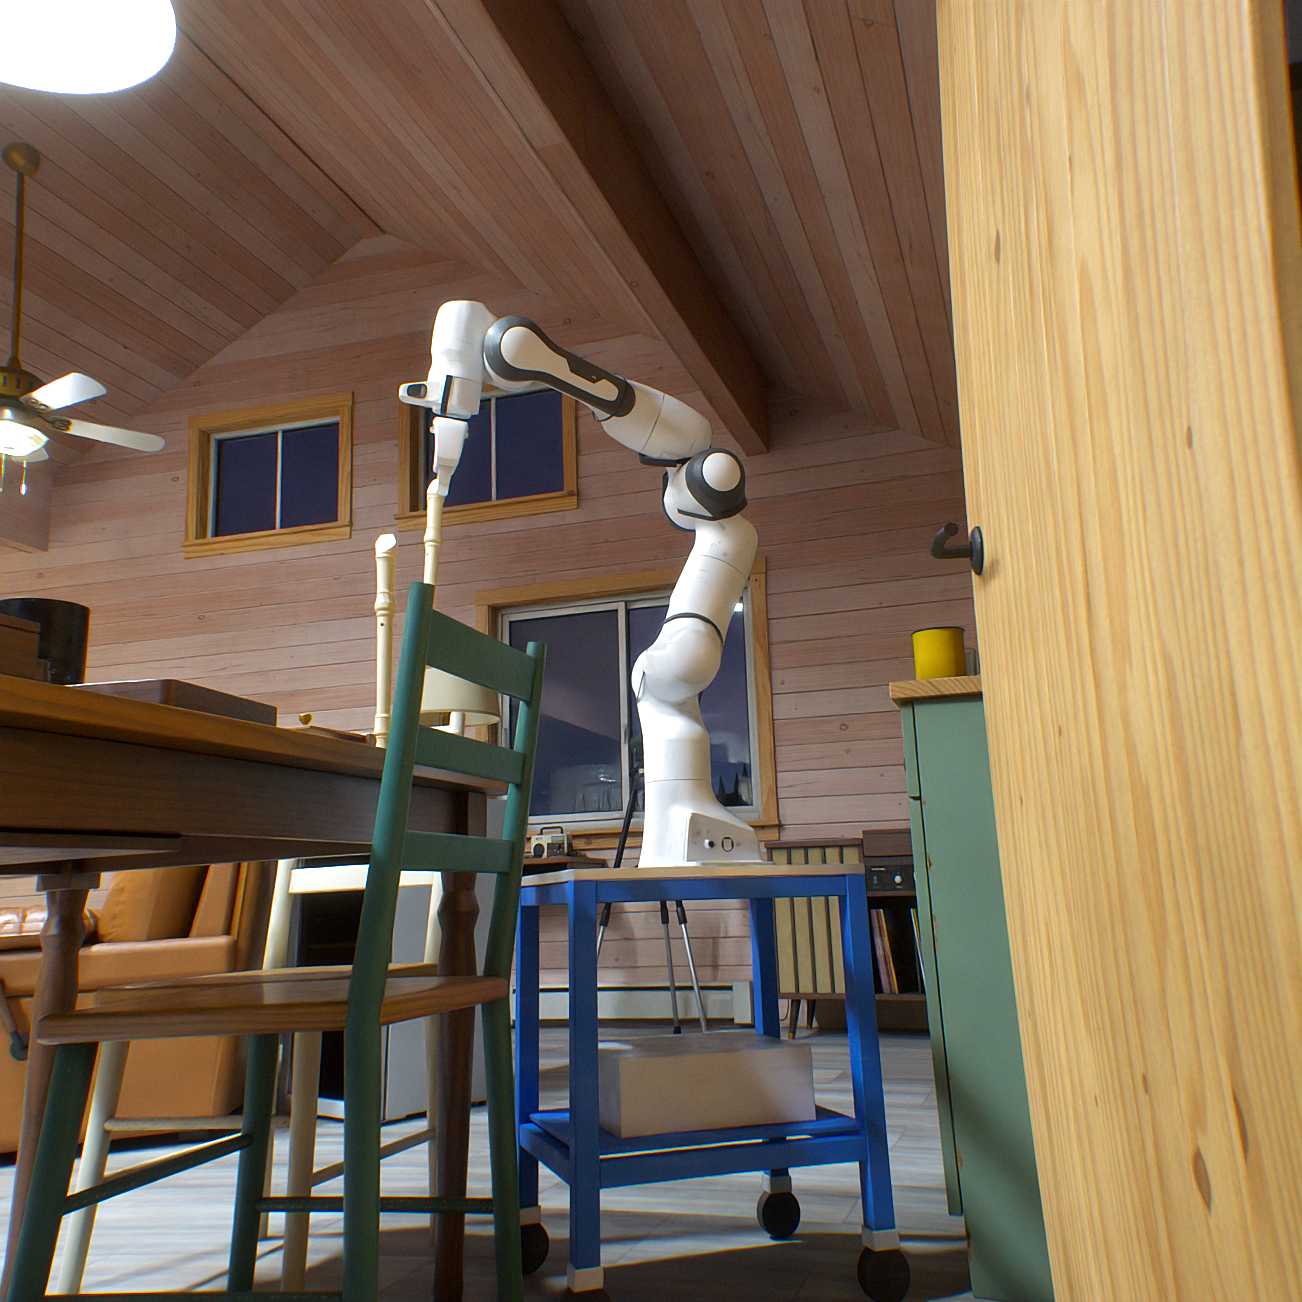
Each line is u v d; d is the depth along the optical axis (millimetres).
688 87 3502
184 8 5012
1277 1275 804
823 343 4938
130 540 6816
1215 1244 908
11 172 5478
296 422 6713
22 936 3129
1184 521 854
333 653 6275
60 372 6470
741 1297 1748
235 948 3238
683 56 3361
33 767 1108
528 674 1662
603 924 4811
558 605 5997
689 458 2064
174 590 6661
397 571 6253
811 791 5350
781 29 3023
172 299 6424
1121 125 977
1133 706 984
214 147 5834
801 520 5614
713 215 4249
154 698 1233
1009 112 1362
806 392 5676
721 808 1928
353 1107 1259
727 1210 2209
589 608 5949
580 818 5747
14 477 6822
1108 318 1012
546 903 1827
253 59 5145
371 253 6689
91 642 6758
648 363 6029
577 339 6184
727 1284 1805
